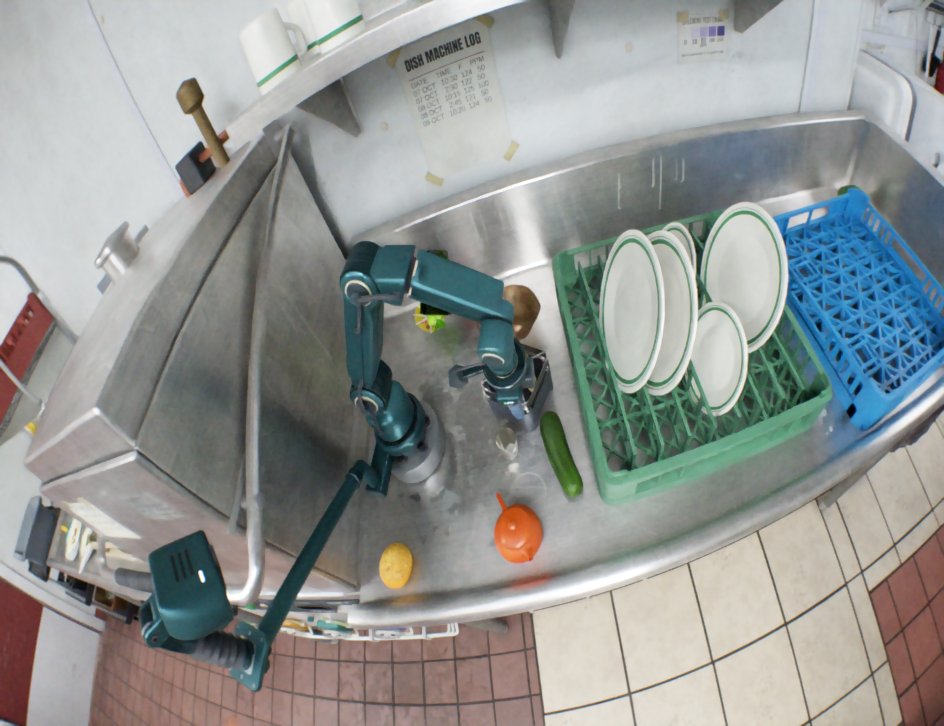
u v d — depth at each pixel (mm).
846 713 695
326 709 1161
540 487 666
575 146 842
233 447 410
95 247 673
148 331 305
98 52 381
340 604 670
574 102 769
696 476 587
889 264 670
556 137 822
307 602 661
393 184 838
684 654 1051
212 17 476
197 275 402
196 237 404
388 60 648
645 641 1119
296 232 659
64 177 498
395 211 886
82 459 267
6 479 851
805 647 898
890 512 991
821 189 907
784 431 557
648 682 1035
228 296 447
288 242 627
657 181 871
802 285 645
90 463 275
